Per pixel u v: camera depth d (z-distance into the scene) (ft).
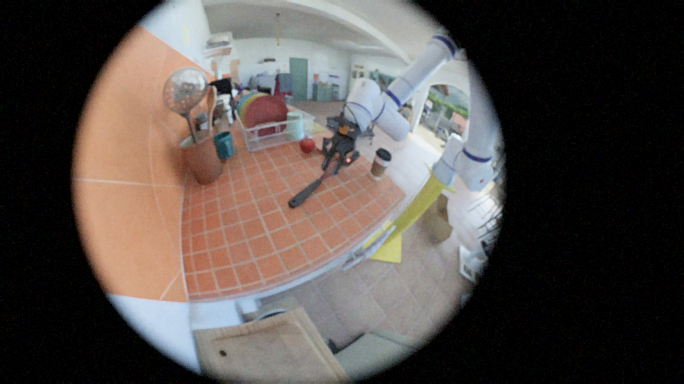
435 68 0.616
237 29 6.256
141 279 0.264
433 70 0.651
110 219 0.229
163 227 0.689
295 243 0.947
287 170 1.548
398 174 6.110
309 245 0.929
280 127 1.988
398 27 2.997
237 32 6.920
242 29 6.478
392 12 1.989
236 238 0.958
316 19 5.163
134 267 0.262
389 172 6.227
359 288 2.565
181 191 1.244
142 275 0.285
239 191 1.323
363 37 6.688
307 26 6.681
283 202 1.229
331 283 2.828
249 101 1.808
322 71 15.671
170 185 1.009
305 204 1.211
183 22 0.903
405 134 1.102
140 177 0.551
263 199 1.253
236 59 8.516
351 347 1.086
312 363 0.235
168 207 0.865
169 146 1.107
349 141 1.246
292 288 2.792
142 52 0.344
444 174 1.390
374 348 0.752
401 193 1.251
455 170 1.125
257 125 1.778
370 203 1.188
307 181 1.420
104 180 0.233
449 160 1.249
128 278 0.195
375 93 1.071
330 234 0.988
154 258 0.443
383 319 1.616
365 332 1.471
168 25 0.540
